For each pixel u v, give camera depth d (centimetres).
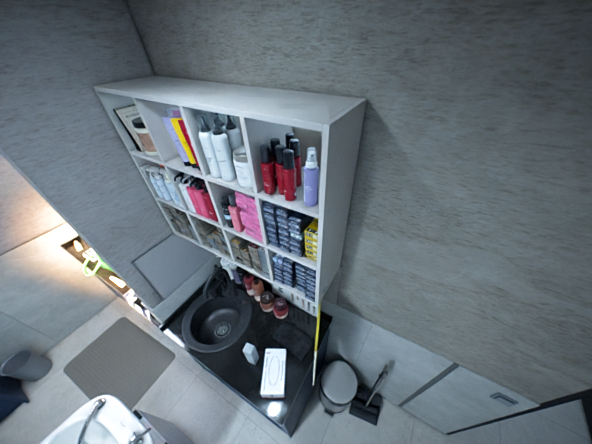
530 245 66.3
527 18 43.0
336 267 108.7
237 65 78.8
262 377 128.9
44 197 87.1
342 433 176.8
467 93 53.5
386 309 119.5
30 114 74.5
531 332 83.7
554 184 55.5
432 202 73.2
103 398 119.1
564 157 51.8
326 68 65.4
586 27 40.5
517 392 107.0
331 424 180.9
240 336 145.8
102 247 105.8
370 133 70.1
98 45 83.1
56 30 73.6
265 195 73.2
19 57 69.1
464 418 145.4
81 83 82.5
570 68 44.0
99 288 248.7
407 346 128.7
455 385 127.9
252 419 183.9
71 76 79.8
